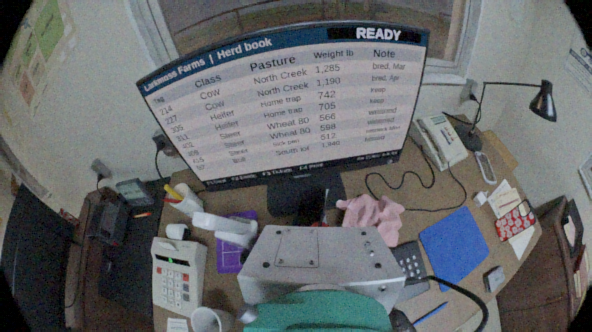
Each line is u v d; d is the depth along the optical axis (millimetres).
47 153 292
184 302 316
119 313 390
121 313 403
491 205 366
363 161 420
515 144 659
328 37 210
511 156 676
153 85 219
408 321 238
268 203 501
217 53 210
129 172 628
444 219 390
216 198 547
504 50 352
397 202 458
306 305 72
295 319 63
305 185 523
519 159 634
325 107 302
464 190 427
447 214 400
